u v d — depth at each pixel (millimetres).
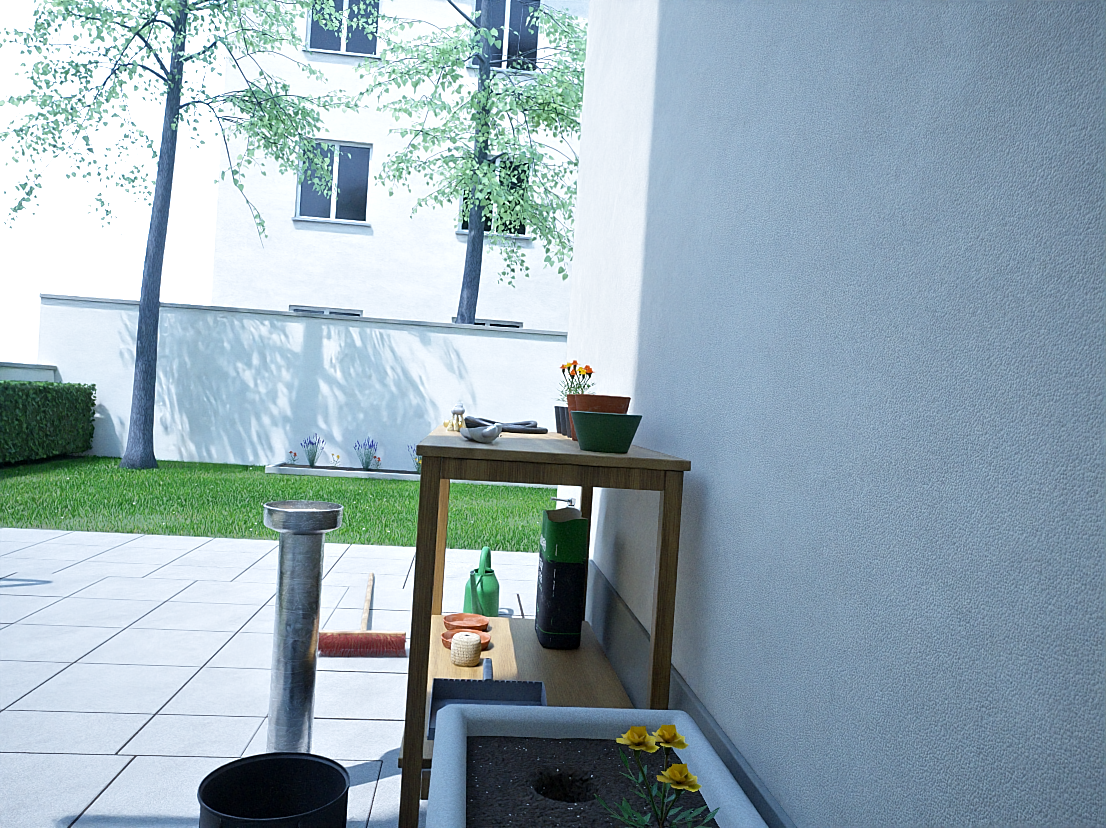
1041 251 645
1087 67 608
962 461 730
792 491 1104
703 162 1659
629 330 2333
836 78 1048
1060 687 596
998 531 675
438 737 1140
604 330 2780
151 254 8352
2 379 8181
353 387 9508
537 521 6455
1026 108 674
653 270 2066
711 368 1512
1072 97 622
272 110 7988
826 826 945
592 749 1198
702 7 1746
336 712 2354
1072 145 619
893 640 826
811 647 1014
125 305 9252
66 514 5257
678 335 1772
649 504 1944
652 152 2171
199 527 5134
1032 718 622
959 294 751
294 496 7001
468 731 1219
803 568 1053
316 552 1836
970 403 724
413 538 5324
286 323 9424
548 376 9721
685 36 1883
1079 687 578
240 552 4506
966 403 730
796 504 1088
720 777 1054
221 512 5773
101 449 9254
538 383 9711
